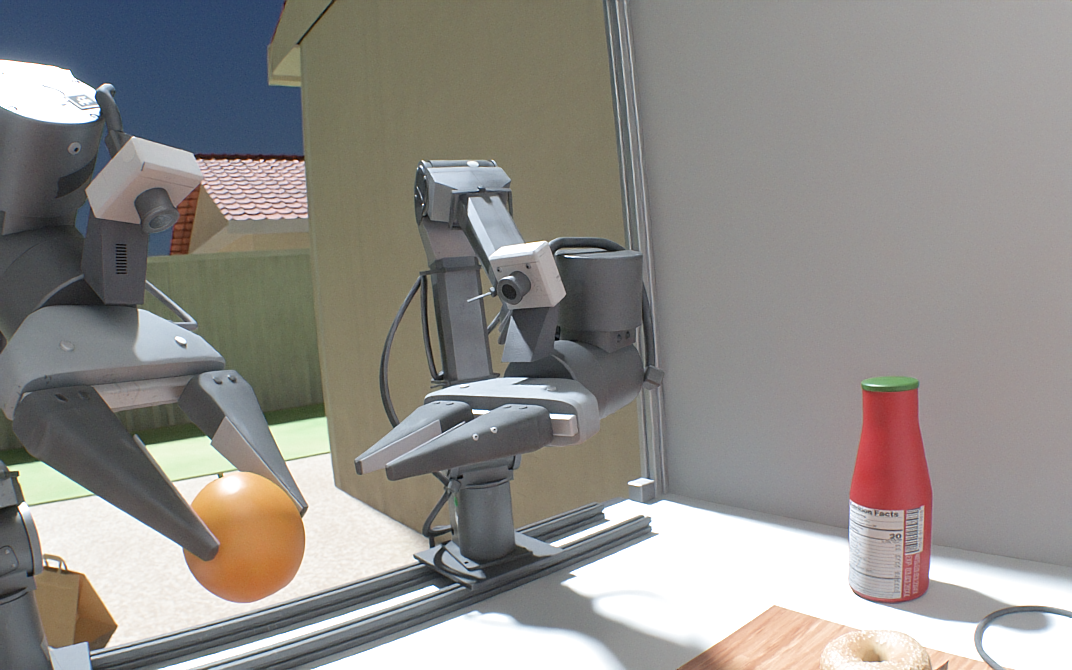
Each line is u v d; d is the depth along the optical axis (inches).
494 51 85.69
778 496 33.08
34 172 9.60
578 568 29.21
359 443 138.17
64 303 9.99
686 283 36.66
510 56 82.98
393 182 113.21
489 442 12.52
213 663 20.34
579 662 21.20
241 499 9.13
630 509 36.76
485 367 28.79
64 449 8.00
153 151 9.67
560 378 15.22
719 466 35.97
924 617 20.79
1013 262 23.23
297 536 9.58
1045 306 22.39
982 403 24.69
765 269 32.58
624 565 29.07
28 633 17.19
